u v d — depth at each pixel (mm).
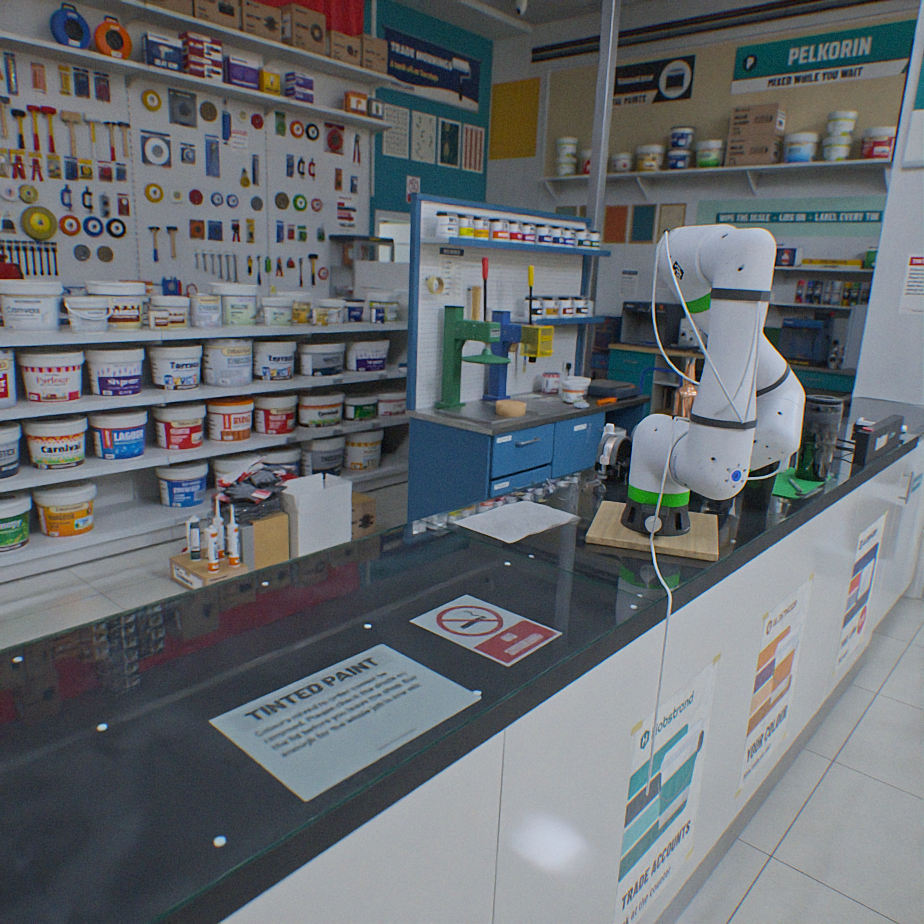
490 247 3855
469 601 1335
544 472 4007
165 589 3672
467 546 1601
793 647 2260
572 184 8375
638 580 1462
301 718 972
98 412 4080
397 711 996
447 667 1113
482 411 3906
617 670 1347
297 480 4158
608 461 2077
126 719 955
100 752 890
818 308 6881
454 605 1317
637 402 4619
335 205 7441
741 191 7171
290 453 4820
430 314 3913
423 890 1017
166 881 710
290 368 4771
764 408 1670
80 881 706
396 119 7900
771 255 1358
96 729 932
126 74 5696
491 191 9134
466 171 8864
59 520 3855
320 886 857
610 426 2219
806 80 6642
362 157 7574
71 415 3976
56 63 5378
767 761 2295
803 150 6510
